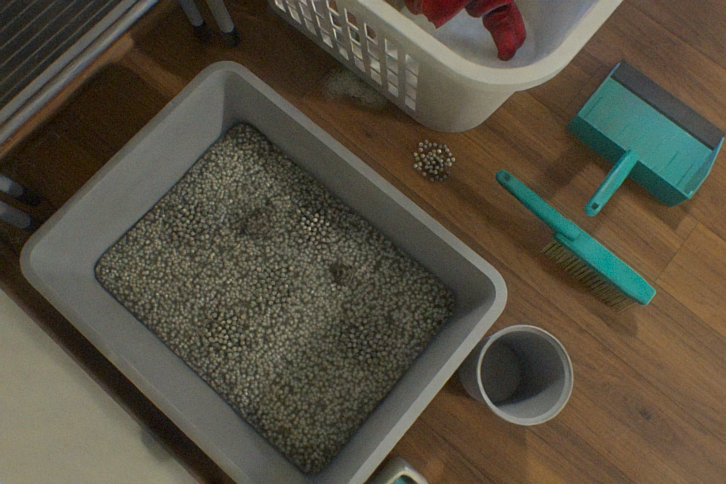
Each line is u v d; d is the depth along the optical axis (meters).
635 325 0.737
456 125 0.753
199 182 0.733
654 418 0.710
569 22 0.730
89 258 0.692
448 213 0.771
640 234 0.767
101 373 0.648
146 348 0.638
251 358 0.680
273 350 0.682
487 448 0.700
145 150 0.646
